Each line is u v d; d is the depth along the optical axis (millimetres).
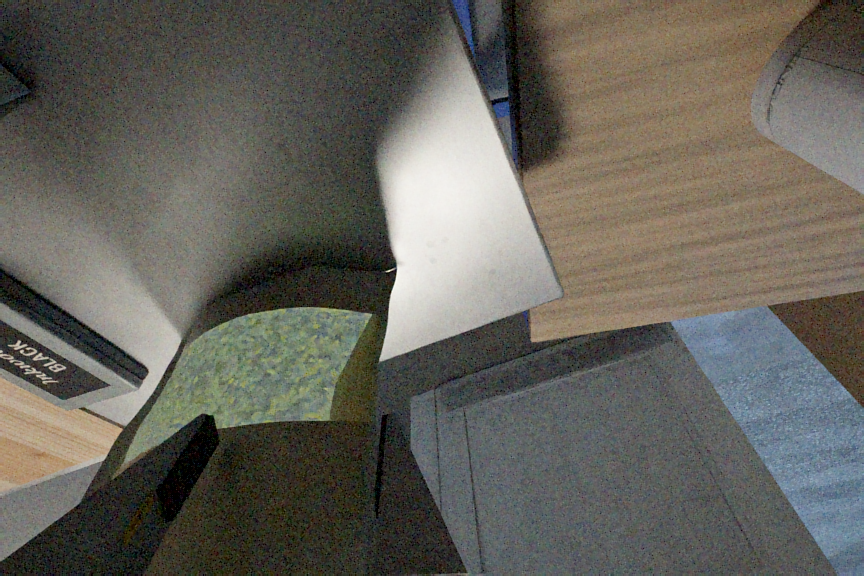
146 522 109
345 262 220
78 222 198
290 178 185
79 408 309
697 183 308
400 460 123
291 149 176
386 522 102
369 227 205
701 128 278
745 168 300
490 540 1323
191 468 128
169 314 244
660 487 1183
